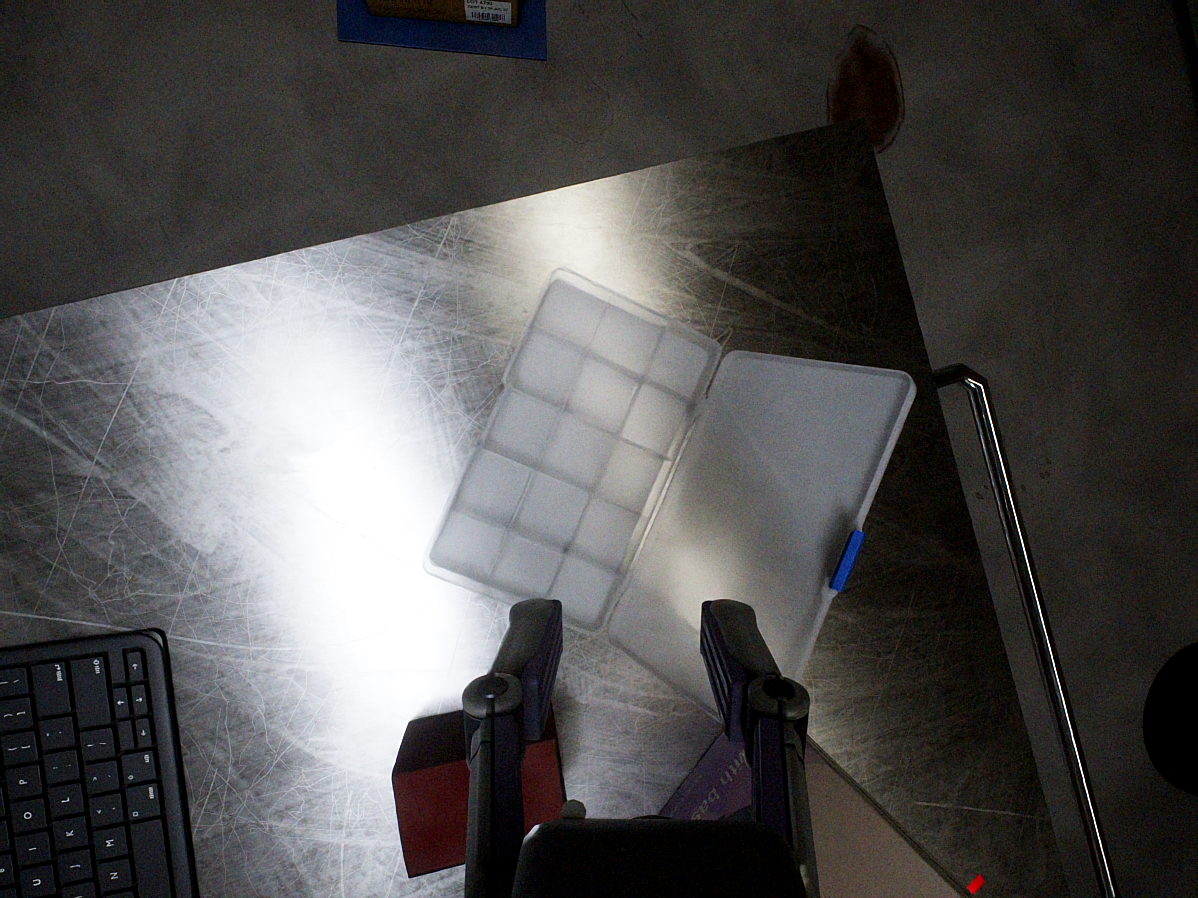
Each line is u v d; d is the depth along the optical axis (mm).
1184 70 1477
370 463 295
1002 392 1403
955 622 360
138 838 275
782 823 82
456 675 305
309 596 291
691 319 324
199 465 281
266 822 290
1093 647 1470
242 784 288
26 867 268
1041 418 1425
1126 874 1506
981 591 363
